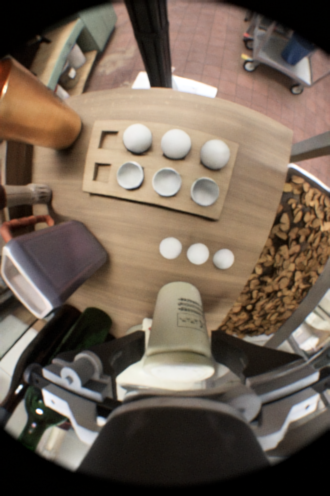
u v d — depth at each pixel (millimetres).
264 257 258
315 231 224
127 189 137
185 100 107
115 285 209
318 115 486
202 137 111
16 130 52
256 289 297
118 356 73
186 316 129
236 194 144
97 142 118
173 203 139
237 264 176
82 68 451
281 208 220
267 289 283
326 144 74
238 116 107
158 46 110
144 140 102
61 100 72
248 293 306
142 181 133
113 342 84
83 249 141
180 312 134
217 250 171
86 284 216
